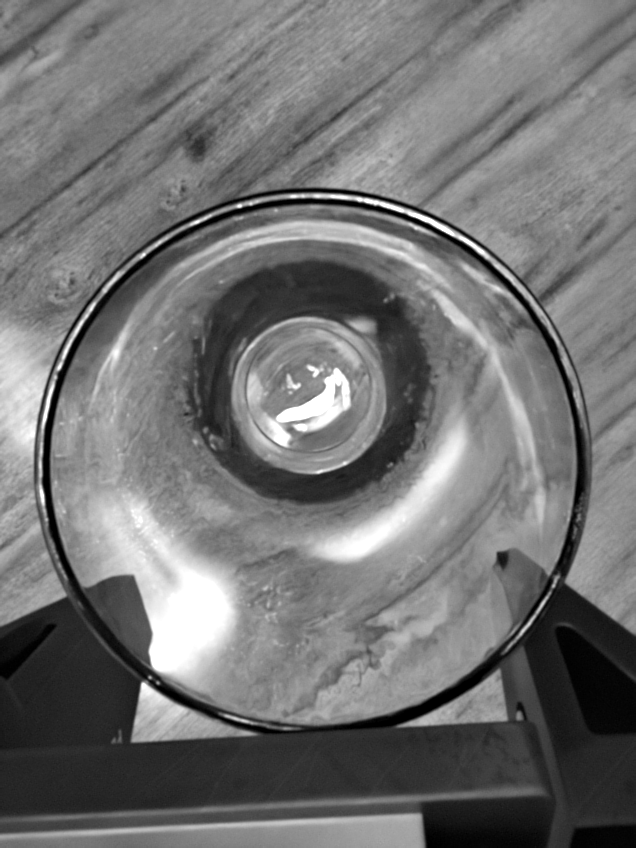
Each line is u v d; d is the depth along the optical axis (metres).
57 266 0.464
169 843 0.066
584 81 0.499
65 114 0.472
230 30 0.485
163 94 0.478
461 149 0.489
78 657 0.101
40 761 0.071
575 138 0.495
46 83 0.473
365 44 0.491
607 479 0.477
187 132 0.477
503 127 0.492
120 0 0.481
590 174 0.494
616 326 0.486
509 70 0.496
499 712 0.459
